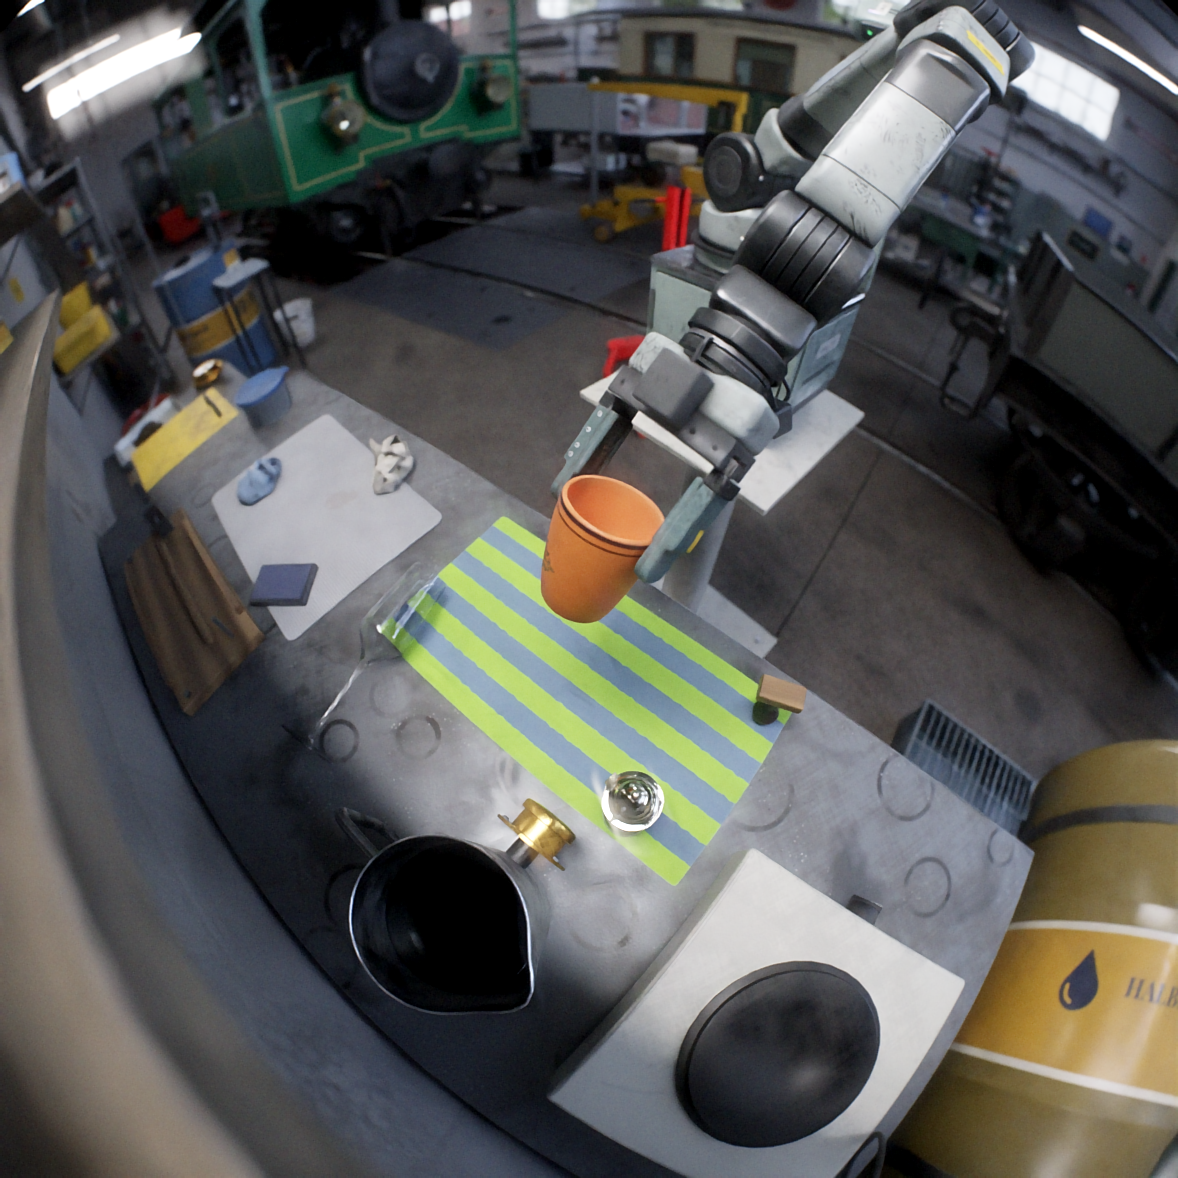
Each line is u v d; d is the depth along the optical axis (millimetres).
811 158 379
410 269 3216
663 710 545
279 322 2401
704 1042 304
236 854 462
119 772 348
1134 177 2732
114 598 644
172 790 434
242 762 495
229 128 2018
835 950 349
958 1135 270
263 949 346
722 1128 257
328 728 525
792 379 586
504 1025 370
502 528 675
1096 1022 249
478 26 7721
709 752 520
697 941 362
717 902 381
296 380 904
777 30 3129
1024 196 4952
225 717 523
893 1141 345
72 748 55
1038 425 1303
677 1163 245
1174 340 1173
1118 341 884
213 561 619
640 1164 284
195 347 2086
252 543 662
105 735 366
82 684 377
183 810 425
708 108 4655
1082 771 568
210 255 1825
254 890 431
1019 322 1354
